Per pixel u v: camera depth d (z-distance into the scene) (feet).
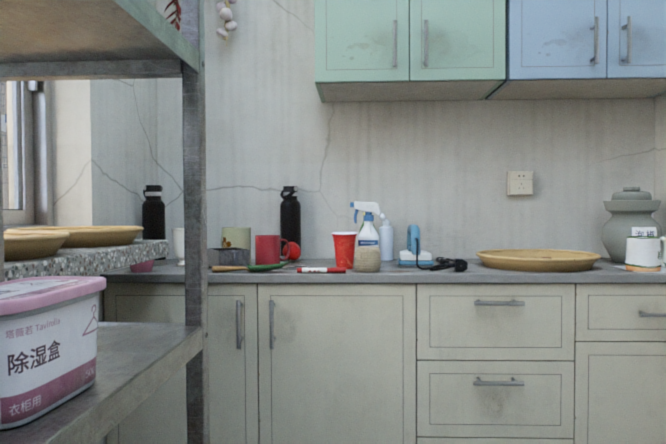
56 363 1.302
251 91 6.218
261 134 6.227
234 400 4.866
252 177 6.246
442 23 5.130
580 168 6.074
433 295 4.757
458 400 4.774
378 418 4.811
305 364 4.827
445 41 5.133
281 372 4.839
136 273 4.883
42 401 1.253
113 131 5.158
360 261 4.853
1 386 1.163
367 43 5.167
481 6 5.109
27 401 1.207
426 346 4.773
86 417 1.277
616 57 5.066
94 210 4.781
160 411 4.900
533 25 5.092
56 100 4.721
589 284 4.693
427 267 5.062
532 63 5.102
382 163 6.174
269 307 4.690
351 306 4.793
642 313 4.545
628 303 4.682
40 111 4.629
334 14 5.174
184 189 2.217
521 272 4.798
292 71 6.190
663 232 5.866
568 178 6.084
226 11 5.867
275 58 6.194
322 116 6.189
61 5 1.608
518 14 5.095
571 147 6.072
